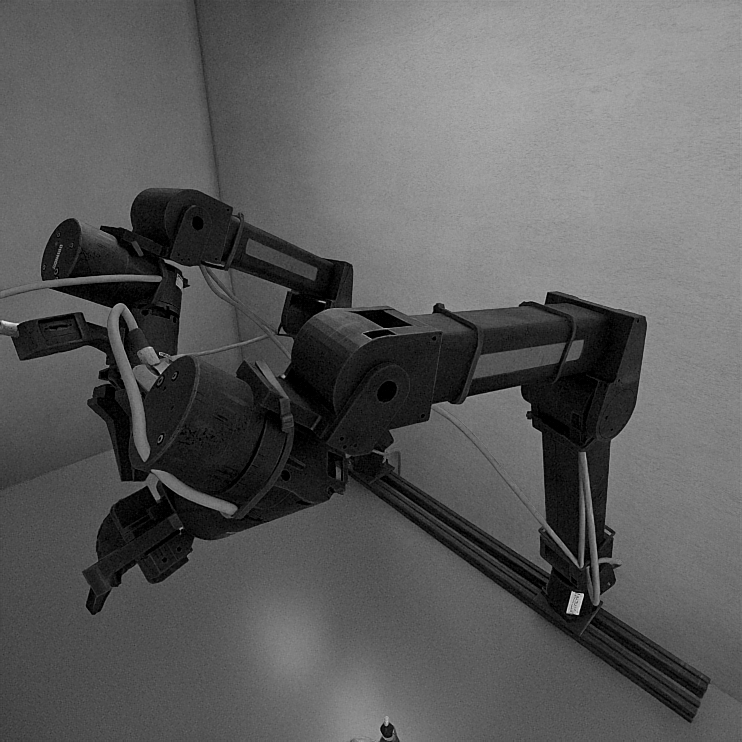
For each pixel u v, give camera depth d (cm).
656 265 80.3
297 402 24.6
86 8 148.3
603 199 83.6
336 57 122.9
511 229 99.5
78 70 152.5
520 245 99.0
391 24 106.6
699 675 53.5
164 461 20.8
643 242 80.8
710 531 86.5
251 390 24.2
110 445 202.2
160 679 55.7
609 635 60.2
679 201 74.8
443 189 109.8
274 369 208.6
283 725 51.2
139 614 63.8
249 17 146.1
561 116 84.7
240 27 151.4
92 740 49.5
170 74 171.2
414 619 63.2
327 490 27.0
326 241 150.8
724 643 90.4
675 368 82.9
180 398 21.5
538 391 42.6
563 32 80.0
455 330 28.6
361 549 74.6
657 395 86.7
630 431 92.8
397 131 114.9
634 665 55.2
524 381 33.2
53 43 145.8
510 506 124.0
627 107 76.3
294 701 53.5
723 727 50.1
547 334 32.5
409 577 69.5
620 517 100.1
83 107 156.8
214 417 21.4
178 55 170.8
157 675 56.2
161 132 175.7
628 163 78.8
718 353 77.0
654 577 98.0
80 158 161.1
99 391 42.3
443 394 29.1
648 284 82.2
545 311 35.9
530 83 87.1
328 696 54.0
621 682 55.0
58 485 89.2
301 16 128.2
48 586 67.9
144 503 31.0
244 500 24.3
